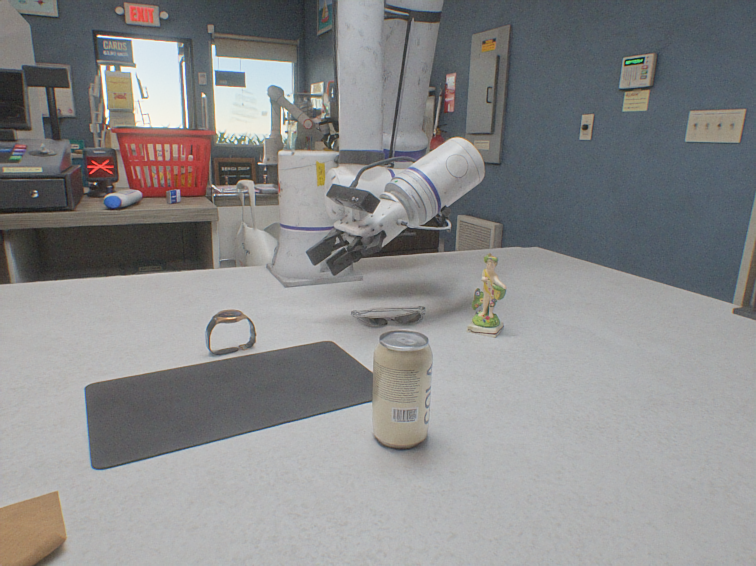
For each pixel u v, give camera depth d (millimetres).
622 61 2269
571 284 1279
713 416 675
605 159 2393
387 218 878
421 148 1213
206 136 1769
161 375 745
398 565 428
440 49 3548
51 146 1534
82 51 5284
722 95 1901
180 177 1783
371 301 1111
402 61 1080
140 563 424
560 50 2583
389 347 560
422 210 914
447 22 3446
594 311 1080
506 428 635
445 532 466
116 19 5336
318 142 5520
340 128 1016
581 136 2501
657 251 2192
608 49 2328
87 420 625
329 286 1213
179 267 1868
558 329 973
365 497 508
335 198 902
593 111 2432
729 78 1874
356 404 680
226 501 498
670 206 2122
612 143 2351
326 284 1229
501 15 2957
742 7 1816
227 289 1171
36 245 1782
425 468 555
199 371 760
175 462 555
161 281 1221
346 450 583
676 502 512
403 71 1088
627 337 941
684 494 524
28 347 836
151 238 1963
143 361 796
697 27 1963
